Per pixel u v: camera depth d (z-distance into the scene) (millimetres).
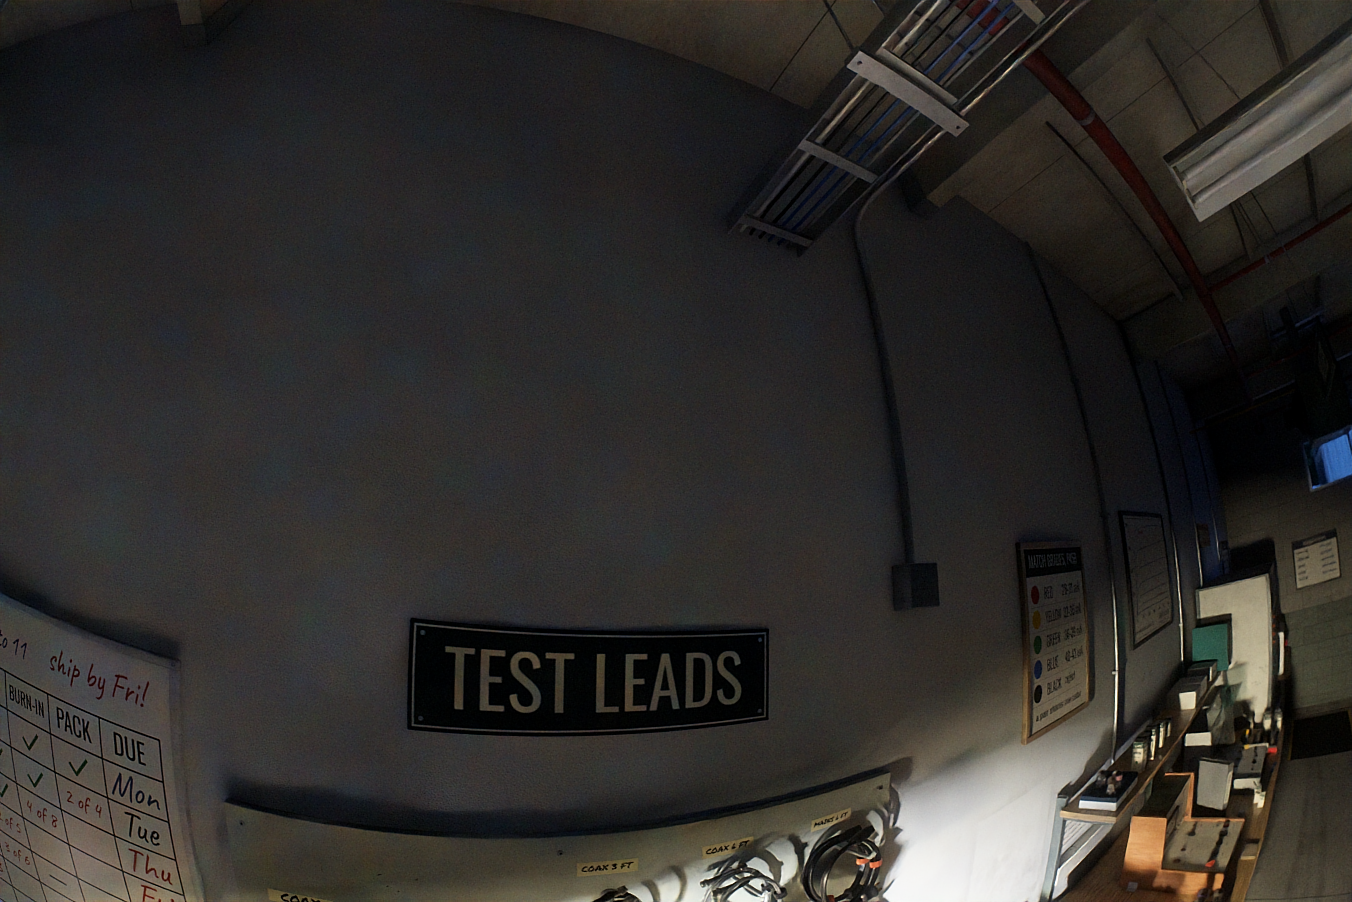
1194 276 1326
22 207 427
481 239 882
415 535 691
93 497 466
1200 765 1023
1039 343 1690
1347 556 1673
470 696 644
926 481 1136
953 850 850
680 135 1196
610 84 1174
